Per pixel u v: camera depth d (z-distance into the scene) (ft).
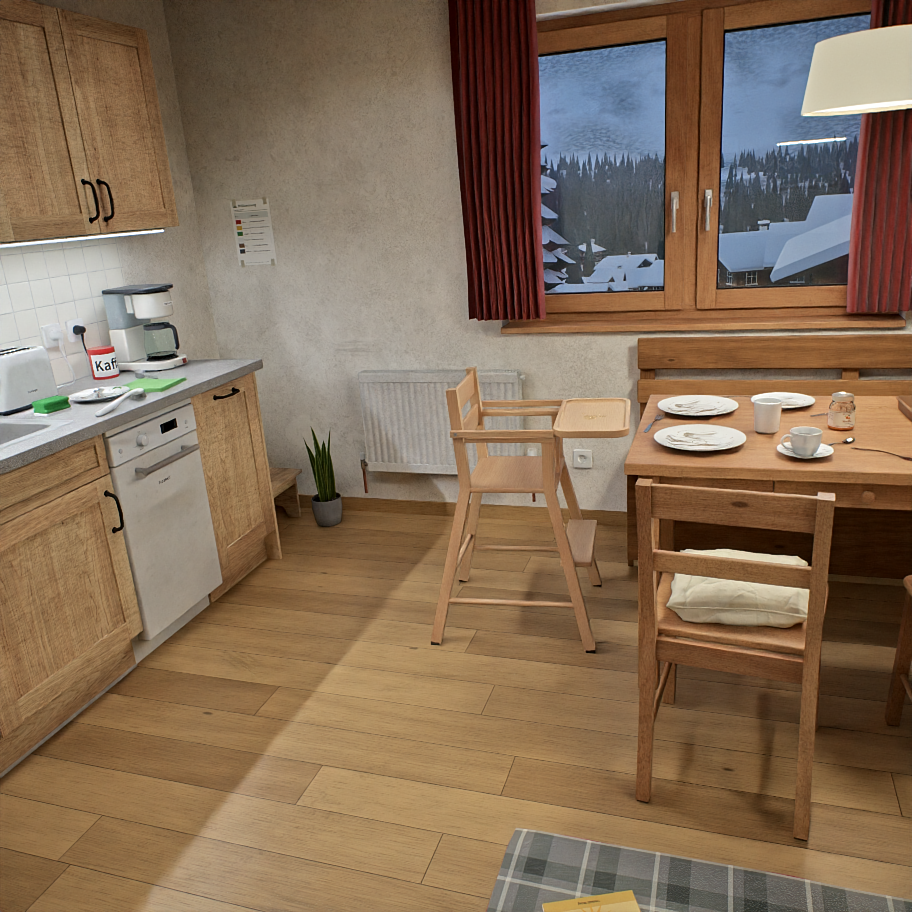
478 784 7.064
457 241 11.641
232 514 10.748
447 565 9.107
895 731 7.336
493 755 7.415
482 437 8.594
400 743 7.674
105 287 10.971
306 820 6.797
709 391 10.971
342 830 6.659
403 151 11.480
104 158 9.467
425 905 5.894
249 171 12.318
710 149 10.567
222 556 10.519
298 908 5.948
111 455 8.501
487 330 11.917
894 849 6.074
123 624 8.812
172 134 12.216
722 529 10.242
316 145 11.856
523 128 10.594
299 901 6.008
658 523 7.624
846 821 6.367
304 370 13.102
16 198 8.323
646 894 5.826
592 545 9.250
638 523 6.005
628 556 10.762
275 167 12.164
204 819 6.894
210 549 10.202
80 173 9.093
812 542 9.936
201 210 12.783
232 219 12.659
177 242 12.407
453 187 11.416
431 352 12.306
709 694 8.059
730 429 7.958
